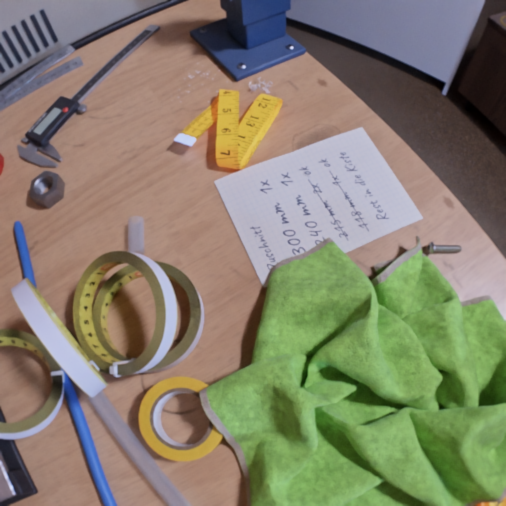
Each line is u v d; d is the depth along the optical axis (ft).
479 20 5.771
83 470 0.823
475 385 0.772
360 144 1.148
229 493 0.797
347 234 1.037
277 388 0.772
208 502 0.789
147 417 0.817
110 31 1.616
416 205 1.067
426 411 0.780
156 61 1.367
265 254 1.026
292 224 1.054
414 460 0.723
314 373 0.847
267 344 0.873
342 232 1.041
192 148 1.182
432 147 4.550
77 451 0.843
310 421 0.744
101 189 1.142
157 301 0.804
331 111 1.218
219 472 0.819
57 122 1.221
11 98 1.359
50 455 0.837
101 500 0.791
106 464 0.830
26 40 1.394
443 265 0.991
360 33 4.924
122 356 0.897
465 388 0.763
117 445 0.850
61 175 1.176
